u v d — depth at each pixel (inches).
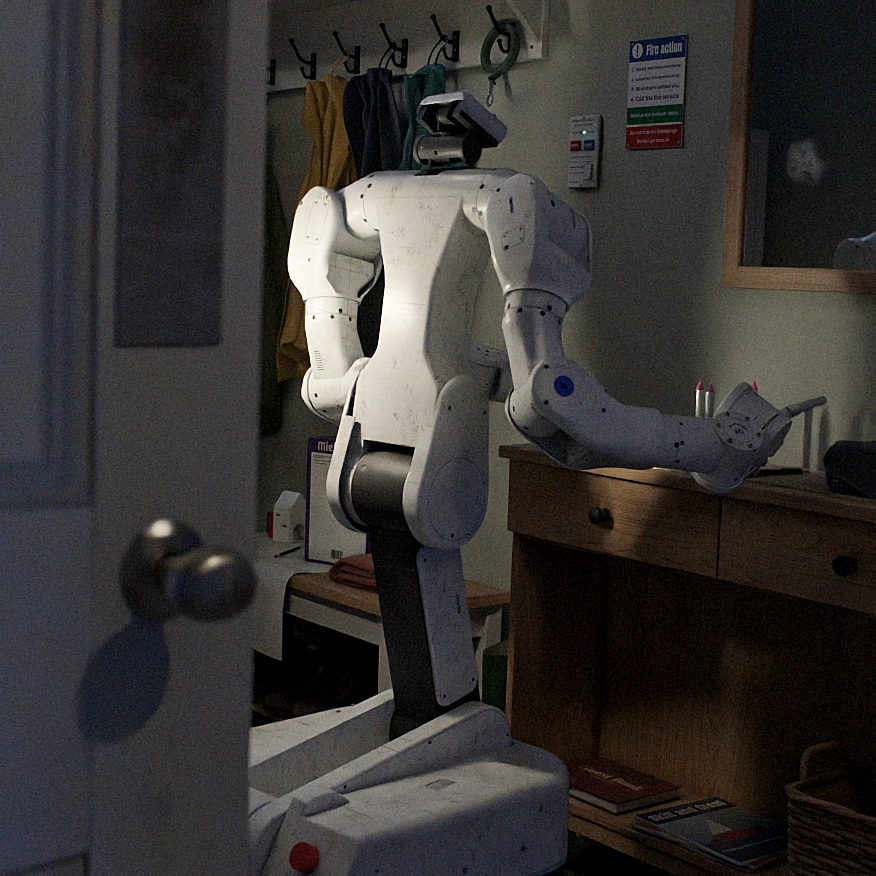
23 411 33.61
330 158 145.86
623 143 122.58
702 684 115.86
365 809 86.82
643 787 114.52
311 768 95.84
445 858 86.87
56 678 34.18
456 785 91.51
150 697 35.82
